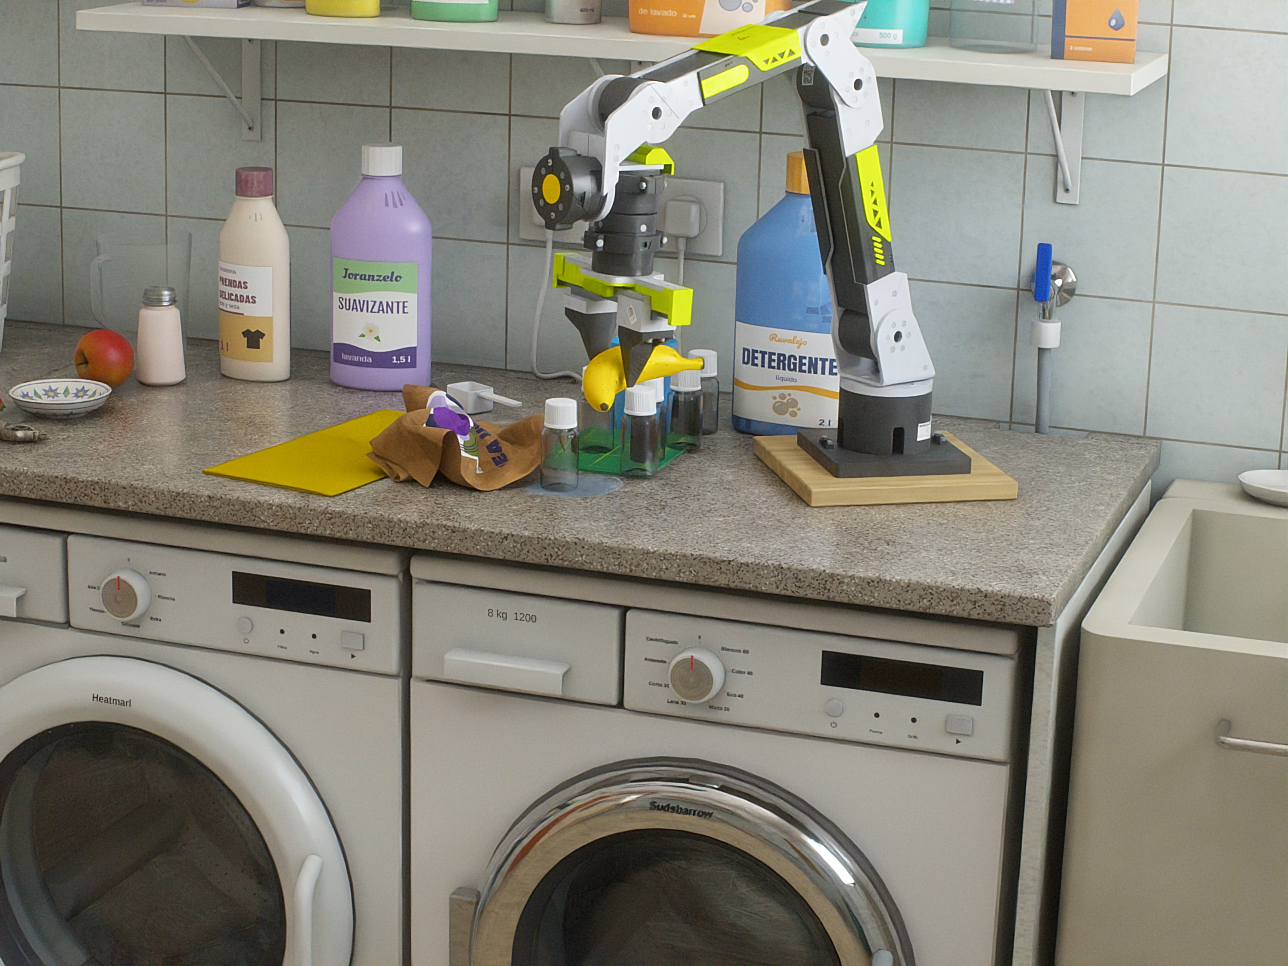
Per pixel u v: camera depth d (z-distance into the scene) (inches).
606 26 113.73
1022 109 113.53
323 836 105.18
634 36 109.81
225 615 105.20
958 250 115.93
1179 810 94.15
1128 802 94.70
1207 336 113.23
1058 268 114.36
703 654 98.23
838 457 104.94
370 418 113.93
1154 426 114.92
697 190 118.74
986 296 116.00
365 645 103.44
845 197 101.91
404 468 104.71
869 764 98.00
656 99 94.34
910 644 96.50
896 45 108.16
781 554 96.50
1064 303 114.72
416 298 118.49
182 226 128.03
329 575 103.26
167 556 105.44
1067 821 96.35
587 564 97.87
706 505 102.59
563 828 100.65
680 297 94.13
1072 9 105.77
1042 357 114.32
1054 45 106.27
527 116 120.95
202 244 127.91
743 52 96.43
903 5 107.75
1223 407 113.73
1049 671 94.11
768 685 98.31
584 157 94.08
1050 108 107.55
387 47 122.37
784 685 98.10
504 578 100.88
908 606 94.21
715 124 118.16
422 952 106.22
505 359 124.14
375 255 117.79
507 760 102.87
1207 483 114.07
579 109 95.57
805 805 99.56
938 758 97.06
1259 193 111.06
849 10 99.44
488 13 114.12
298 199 125.67
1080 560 97.03
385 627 102.96
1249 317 112.45
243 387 119.52
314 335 127.08
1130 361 114.59
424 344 119.37
